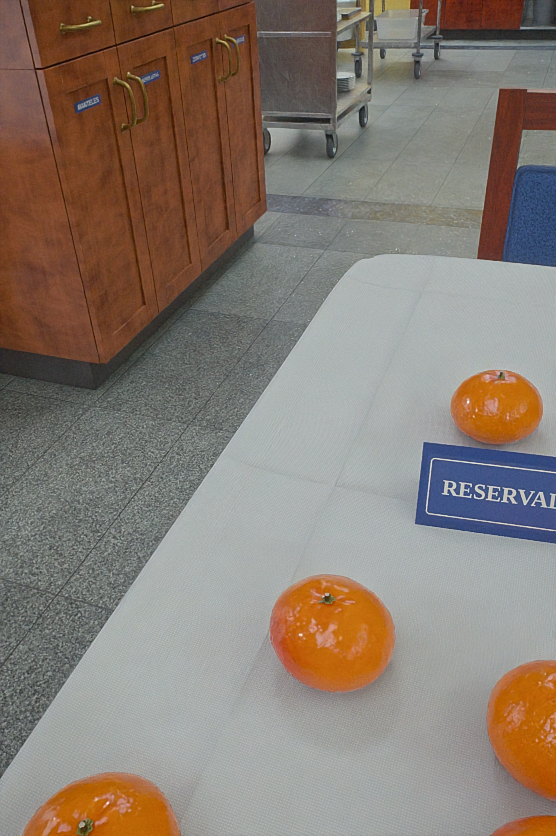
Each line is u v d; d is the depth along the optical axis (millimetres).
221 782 350
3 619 1387
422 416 589
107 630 417
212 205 2426
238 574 458
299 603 378
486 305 742
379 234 2893
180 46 2046
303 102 3618
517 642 407
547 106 966
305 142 4059
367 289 782
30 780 349
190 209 2266
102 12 1690
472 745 359
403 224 2970
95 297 1856
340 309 741
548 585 440
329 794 343
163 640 418
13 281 1903
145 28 1867
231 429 1858
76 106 1668
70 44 1603
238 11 2352
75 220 1725
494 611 426
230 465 538
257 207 2780
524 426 529
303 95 3599
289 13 3409
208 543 479
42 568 1491
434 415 589
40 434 1878
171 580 452
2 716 1218
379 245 2801
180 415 1920
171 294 2241
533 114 976
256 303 2441
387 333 704
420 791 342
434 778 347
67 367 2026
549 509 464
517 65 5580
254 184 2735
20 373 2109
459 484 476
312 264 2683
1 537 1571
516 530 472
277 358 2138
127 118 1859
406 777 348
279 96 3643
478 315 725
